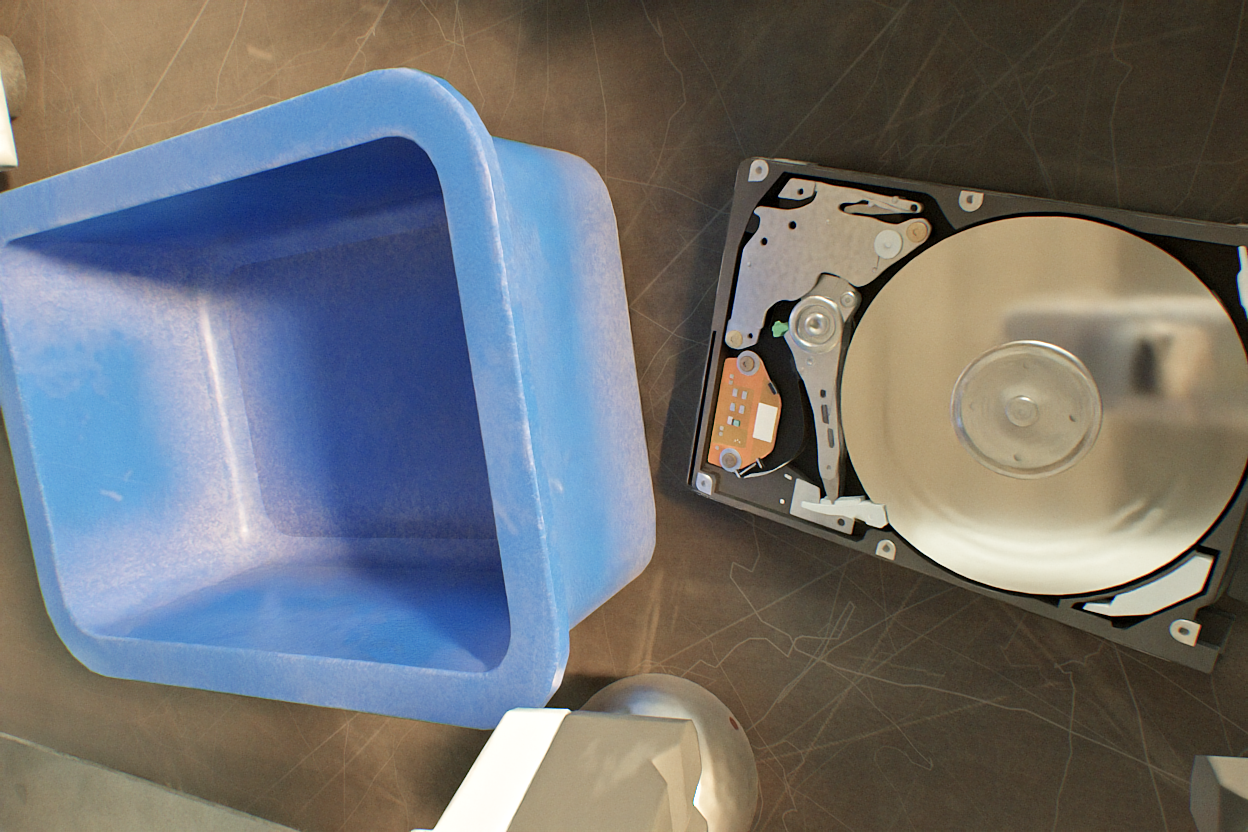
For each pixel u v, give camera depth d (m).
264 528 0.318
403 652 0.219
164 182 0.225
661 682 0.225
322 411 0.295
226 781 0.361
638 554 0.229
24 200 0.256
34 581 0.409
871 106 0.199
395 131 0.187
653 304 0.233
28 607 0.415
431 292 0.264
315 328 0.290
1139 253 0.173
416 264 0.265
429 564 0.276
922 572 0.202
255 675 0.239
